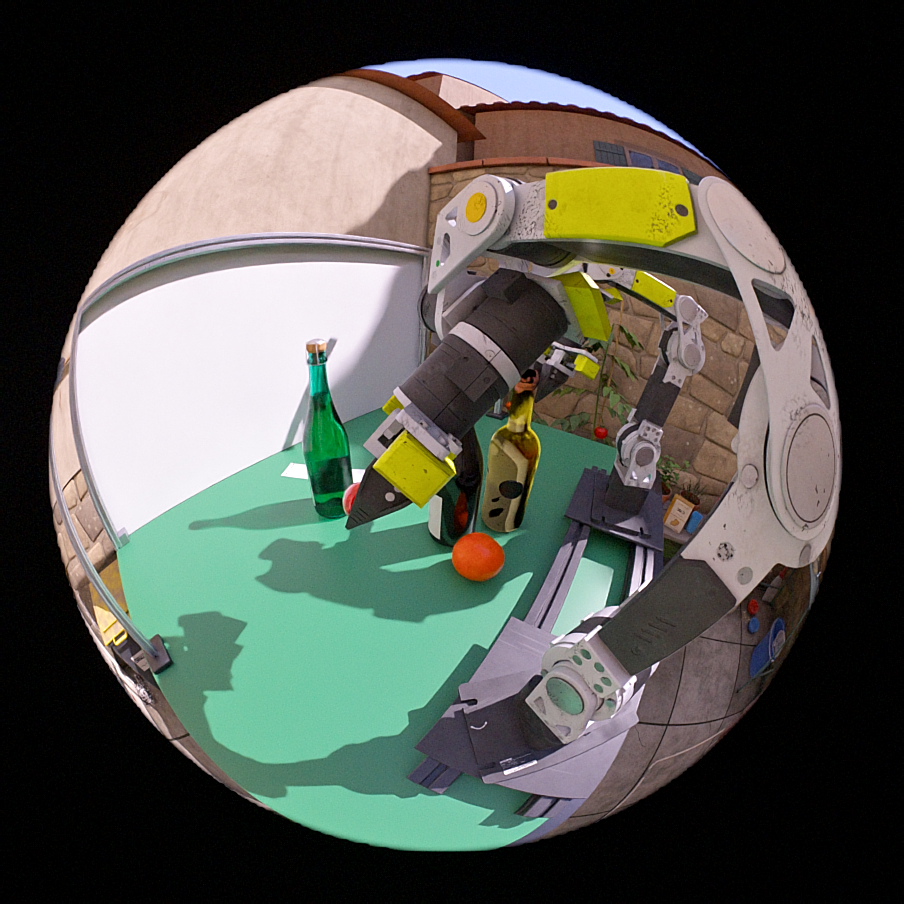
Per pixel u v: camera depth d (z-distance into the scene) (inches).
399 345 40.62
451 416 7.27
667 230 2.42
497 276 6.81
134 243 11.75
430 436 5.10
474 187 4.99
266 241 18.65
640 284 13.35
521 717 8.21
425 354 44.33
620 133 59.72
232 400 23.25
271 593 15.09
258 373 24.79
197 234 22.58
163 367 16.06
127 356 12.31
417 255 36.31
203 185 16.77
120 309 9.63
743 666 24.27
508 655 11.56
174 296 14.41
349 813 4.11
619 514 20.06
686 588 3.36
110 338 9.79
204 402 20.73
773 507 2.01
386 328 37.37
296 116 18.04
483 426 37.76
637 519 19.50
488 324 6.88
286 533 19.72
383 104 28.67
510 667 11.00
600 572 17.97
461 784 6.75
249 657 11.03
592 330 6.95
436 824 4.16
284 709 9.04
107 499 12.61
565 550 17.83
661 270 4.09
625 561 18.68
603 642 5.02
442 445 5.24
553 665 6.86
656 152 55.01
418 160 48.31
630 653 4.35
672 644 3.48
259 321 22.82
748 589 2.34
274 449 29.10
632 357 51.01
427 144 46.88
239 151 16.70
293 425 30.40
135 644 15.06
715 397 42.99
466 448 16.88
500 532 21.52
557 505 24.49
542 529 21.88
